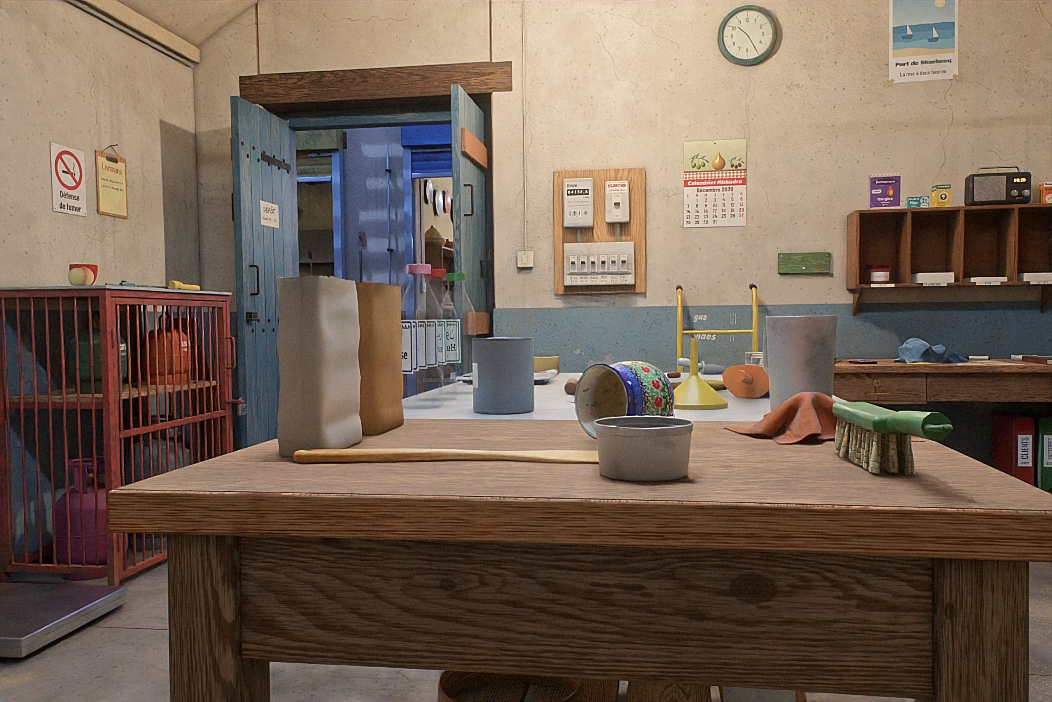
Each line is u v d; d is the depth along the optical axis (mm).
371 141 7611
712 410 1359
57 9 3566
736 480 774
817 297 4118
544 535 707
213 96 4556
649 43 4189
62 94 3585
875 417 790
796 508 675
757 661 734
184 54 4412
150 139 4183
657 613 745
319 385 935
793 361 1273
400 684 2306
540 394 1683
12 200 3309
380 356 1109
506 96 4311
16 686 2347
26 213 3379
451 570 773
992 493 710
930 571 708
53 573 3394
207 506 753
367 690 2273
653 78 4193
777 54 4098
